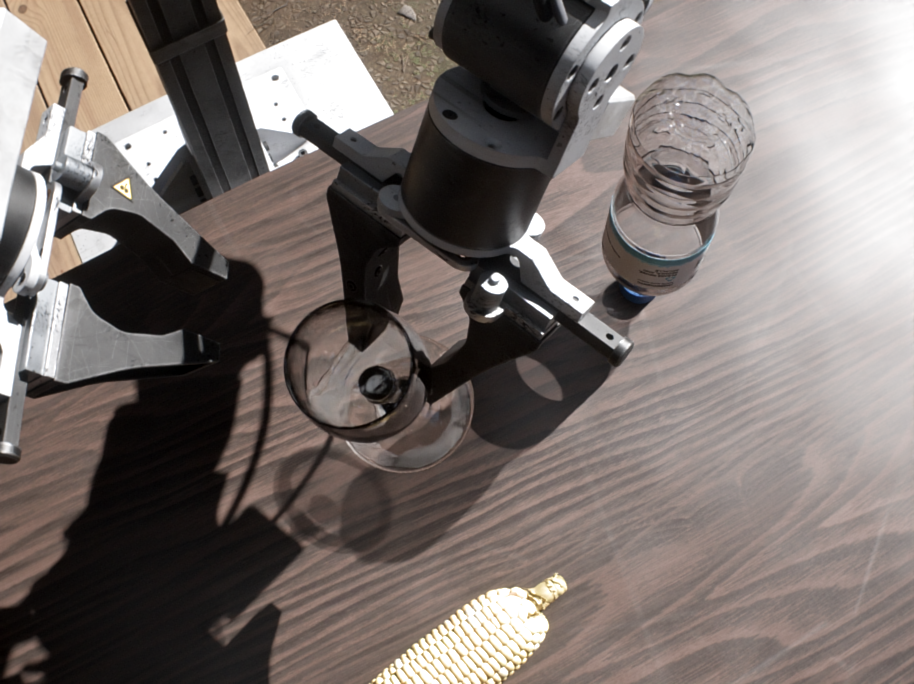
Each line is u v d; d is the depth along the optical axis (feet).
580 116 1.234
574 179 2.344
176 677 1.973
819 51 2.472
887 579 2.026
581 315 1.433
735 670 1.971
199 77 2.761
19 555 2.055
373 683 1.887
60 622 2.008
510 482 2.107
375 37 5.715
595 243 2.289
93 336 1.357
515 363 2.194
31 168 1.384
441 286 2.256
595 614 2.014
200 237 1.548
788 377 2.179
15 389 1.275
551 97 1.183
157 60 2.606
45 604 2.021
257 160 3.245
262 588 2.036
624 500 2.092
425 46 5.691
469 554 2.058
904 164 2.361
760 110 2.409
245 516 2.086
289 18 5.774
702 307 2.235
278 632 2.005
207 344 1.507
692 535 2.066
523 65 1.179
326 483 2.109
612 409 2.158
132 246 1.534
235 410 2.163
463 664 1.838
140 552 2.060
